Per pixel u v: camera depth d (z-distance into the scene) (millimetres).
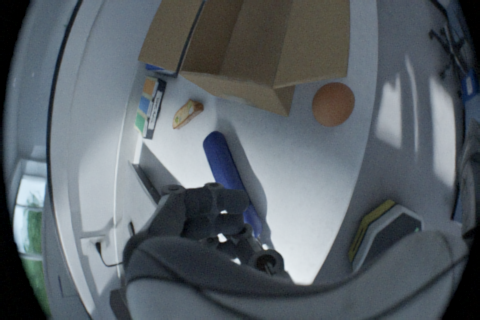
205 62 223
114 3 215
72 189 225
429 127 510
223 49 249
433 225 386
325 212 167
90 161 280
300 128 193
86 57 203
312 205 176
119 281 385
